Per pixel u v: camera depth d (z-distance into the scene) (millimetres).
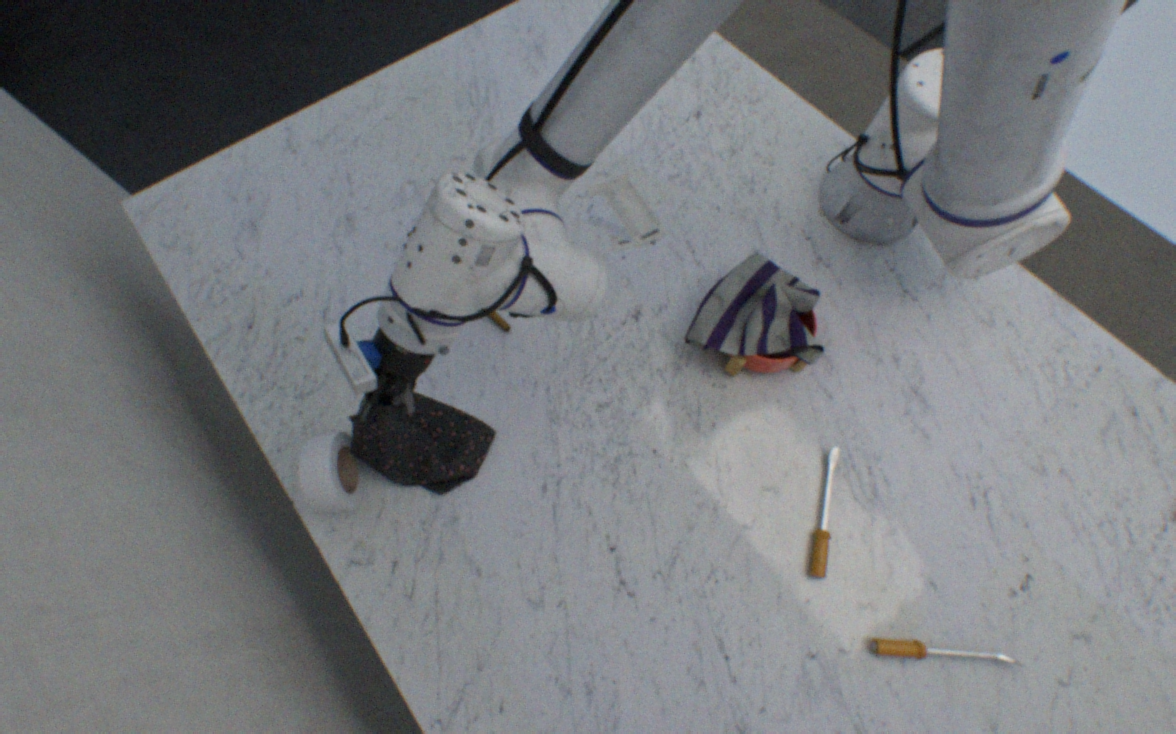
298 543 1078
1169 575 796
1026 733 717
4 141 1112
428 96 1172
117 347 959
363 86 1183
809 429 881
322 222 1039
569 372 919
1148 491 844
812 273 999
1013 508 833
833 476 851
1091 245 1892
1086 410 896
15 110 1278
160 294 1316
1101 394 907
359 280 988
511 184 652
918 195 832
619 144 1120
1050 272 1848
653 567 797
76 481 655
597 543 810
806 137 1130
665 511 828
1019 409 896
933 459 862
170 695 570
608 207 1055
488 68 1207
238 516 940
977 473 854
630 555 803
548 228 637
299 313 961
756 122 1146
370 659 1020
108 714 496
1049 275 1843
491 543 809
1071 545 812
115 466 738
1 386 650
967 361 930
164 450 872
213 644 677
